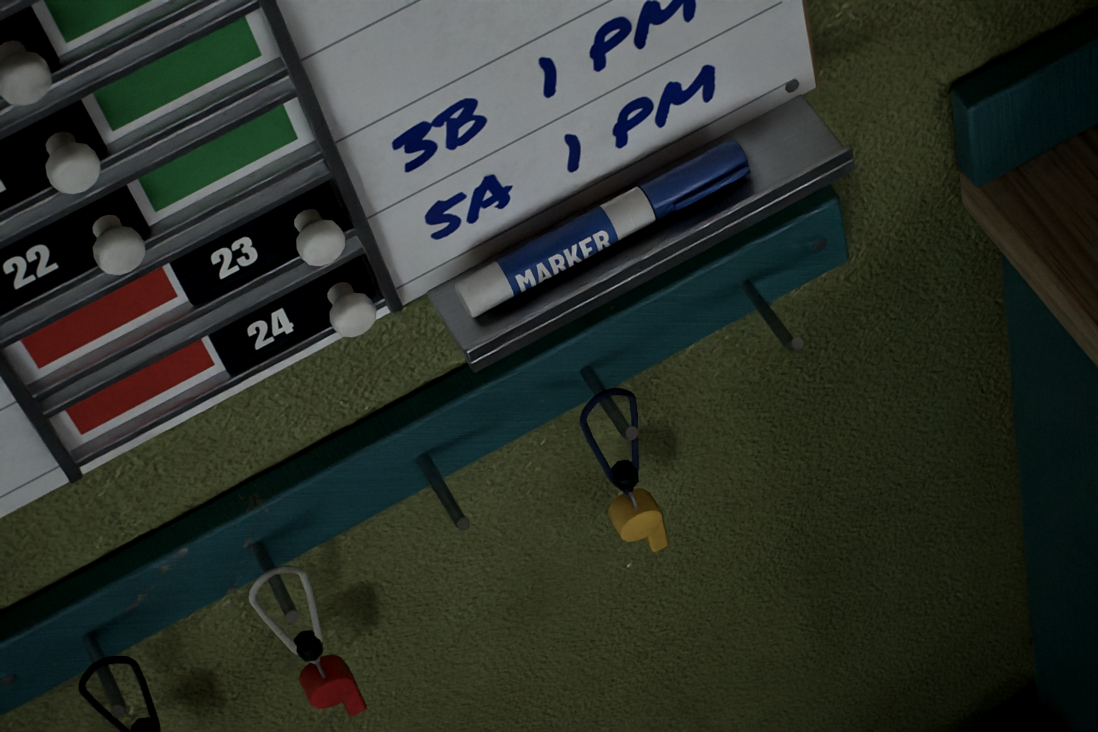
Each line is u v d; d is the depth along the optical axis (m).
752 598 1.409
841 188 1.173
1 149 0.889
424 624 1.273
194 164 0.946
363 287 1.033
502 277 1.037
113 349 0.990
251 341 1.024
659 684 1.429
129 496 1.093
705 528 1.332
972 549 1.488
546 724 1.402
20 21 0.853
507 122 1.010
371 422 1.126
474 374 1.130
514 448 1.200
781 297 1.214
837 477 1.358
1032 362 1.283
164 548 1.109
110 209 0.935
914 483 1.401
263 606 1.197
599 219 1.044
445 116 0.990
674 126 1.059
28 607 1.105
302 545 1.146
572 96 1.016
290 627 1.220
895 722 1.607
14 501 1.035
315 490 1.121
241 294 0.999
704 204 1.059
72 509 1.082
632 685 1.416
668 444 1.259
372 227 1.017
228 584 1.141
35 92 0.852
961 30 1.130
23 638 1.100
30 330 0.958
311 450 1.124
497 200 1.041
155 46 0.889
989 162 1.178
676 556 1.339
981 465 1.421
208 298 0.996
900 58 1.125
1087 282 1.148
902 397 1.330
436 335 1.112
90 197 0.924
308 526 1.138
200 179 0.953
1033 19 1.149
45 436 1.004
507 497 1.227
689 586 1.367
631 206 1.045
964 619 1.549
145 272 0.965
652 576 1.342
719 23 1.026
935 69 1.142
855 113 1.138
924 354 1.310
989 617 1.563
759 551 1.375
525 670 1.351
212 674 1.218
